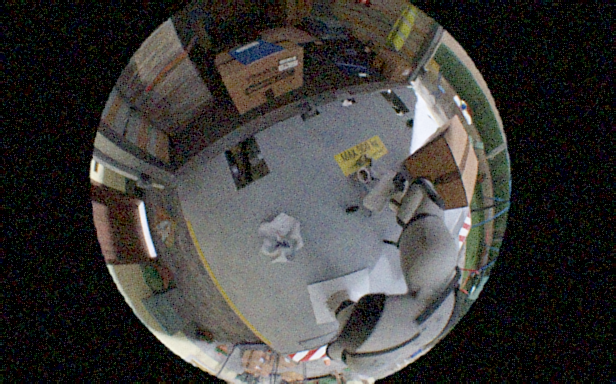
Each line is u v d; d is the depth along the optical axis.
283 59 0.523
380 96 0.788
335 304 0.475
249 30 1.104
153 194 1.494
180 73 0.377
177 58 0.274
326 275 0.582
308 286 0.560
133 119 0.296
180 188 0.656
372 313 0.101
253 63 0.468
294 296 0.557
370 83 0.812
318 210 0.642
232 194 0.653
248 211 0.639
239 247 0.605
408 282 0.120
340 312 0.403
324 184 0.665
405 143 0.717
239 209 0.640
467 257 1.180
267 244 0.564
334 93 0.775
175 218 1.438
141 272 0.696
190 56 0.350
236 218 0.632
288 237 0.597
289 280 0.576
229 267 0.581
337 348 0.191
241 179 1.548
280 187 0.661
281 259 0.528
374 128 0.729
